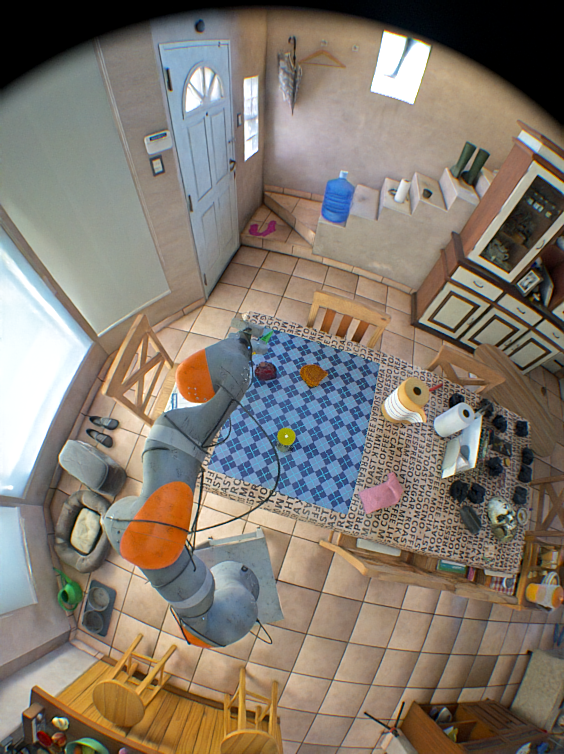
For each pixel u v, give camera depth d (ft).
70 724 2.408
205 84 2.623
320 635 5.560
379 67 2.824
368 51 2.405
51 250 3.509
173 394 5.368
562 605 5.380
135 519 1.511
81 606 5.564
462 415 3.545
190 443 1.779
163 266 5.709
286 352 4.461
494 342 6.719
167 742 3.284
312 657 5.412
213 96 3.113
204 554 3.673
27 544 4.862
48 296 4.124
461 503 3.863
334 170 6.547
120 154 2.780
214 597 2.361
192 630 2.056
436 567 4.590
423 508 3.846
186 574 1.869
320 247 7.754
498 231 3.903
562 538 6.005
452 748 2.955
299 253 8.235
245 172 6.185
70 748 2.095
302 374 4.320
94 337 6.124
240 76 3.140
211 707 4.797
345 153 5.819
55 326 4.631
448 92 2.693
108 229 3.940
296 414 4.187
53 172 2.371
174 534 1.541
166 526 1.514
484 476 3.979
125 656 4.394
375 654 5.399
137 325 4.028
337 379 4.353
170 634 5.509
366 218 6.167
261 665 5.360
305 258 8.368
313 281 8.106
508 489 3.920
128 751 2.334
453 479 3.963
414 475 3.976
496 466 3.822
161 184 3.826
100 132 2.245
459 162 4.149
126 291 5.520
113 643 5.358
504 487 3.929
